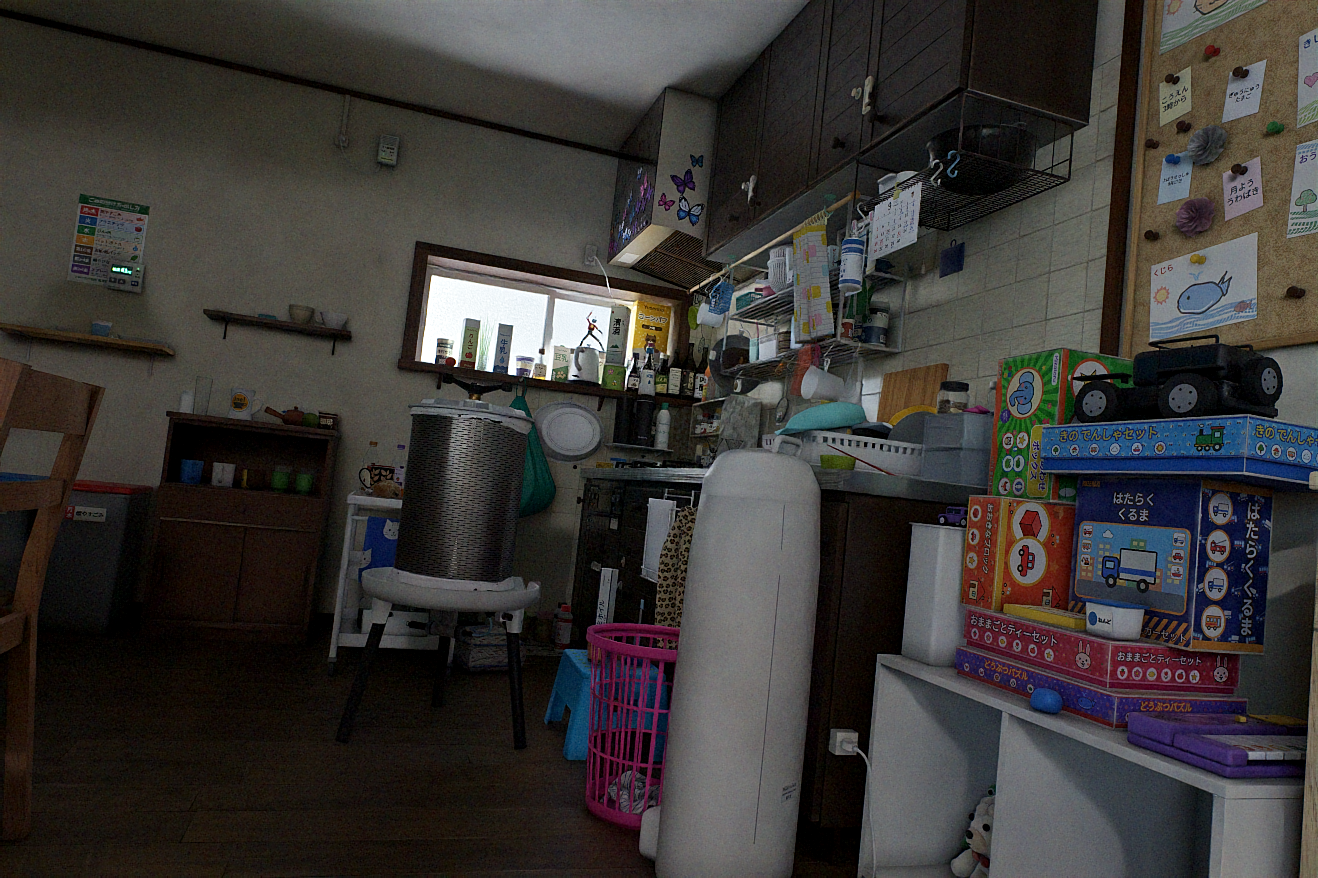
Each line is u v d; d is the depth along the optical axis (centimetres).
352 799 185.7
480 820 181.9
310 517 333.9
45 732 206.7
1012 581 154.7
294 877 148.6
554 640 382.7
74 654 282.9
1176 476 132.1
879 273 265.2
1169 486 133.1
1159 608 132.1
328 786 191.7
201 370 363.9
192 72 366.3
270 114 375.2
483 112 393.3
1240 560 129.9
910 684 174.8
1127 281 187.8
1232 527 129.6
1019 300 220.2
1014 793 137.3
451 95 379.2
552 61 339.1
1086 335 197.2
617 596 333.8
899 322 267.8
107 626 317.8
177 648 306.6
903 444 207.9
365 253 385.6
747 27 300.2
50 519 154.4
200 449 361.7
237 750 208.5
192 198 364.8
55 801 168.6
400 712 256.2
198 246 365.0
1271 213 156.8
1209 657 133.0
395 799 188.3
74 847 150.7
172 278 361.6
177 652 300.6
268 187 374.1
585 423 402.3
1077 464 146.0
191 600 322.8
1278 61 159.2
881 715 172.5
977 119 207.4
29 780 153.8
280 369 373.4
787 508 160.1
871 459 205.8
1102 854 142.2
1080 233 202.8
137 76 359.8
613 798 196.1
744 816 153.6
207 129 367.4
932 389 246.6
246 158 371.7
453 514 228.9
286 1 315.8
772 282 310.2
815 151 260.6
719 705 154.0
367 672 225.6
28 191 346.6
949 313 247.8
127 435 354.8
